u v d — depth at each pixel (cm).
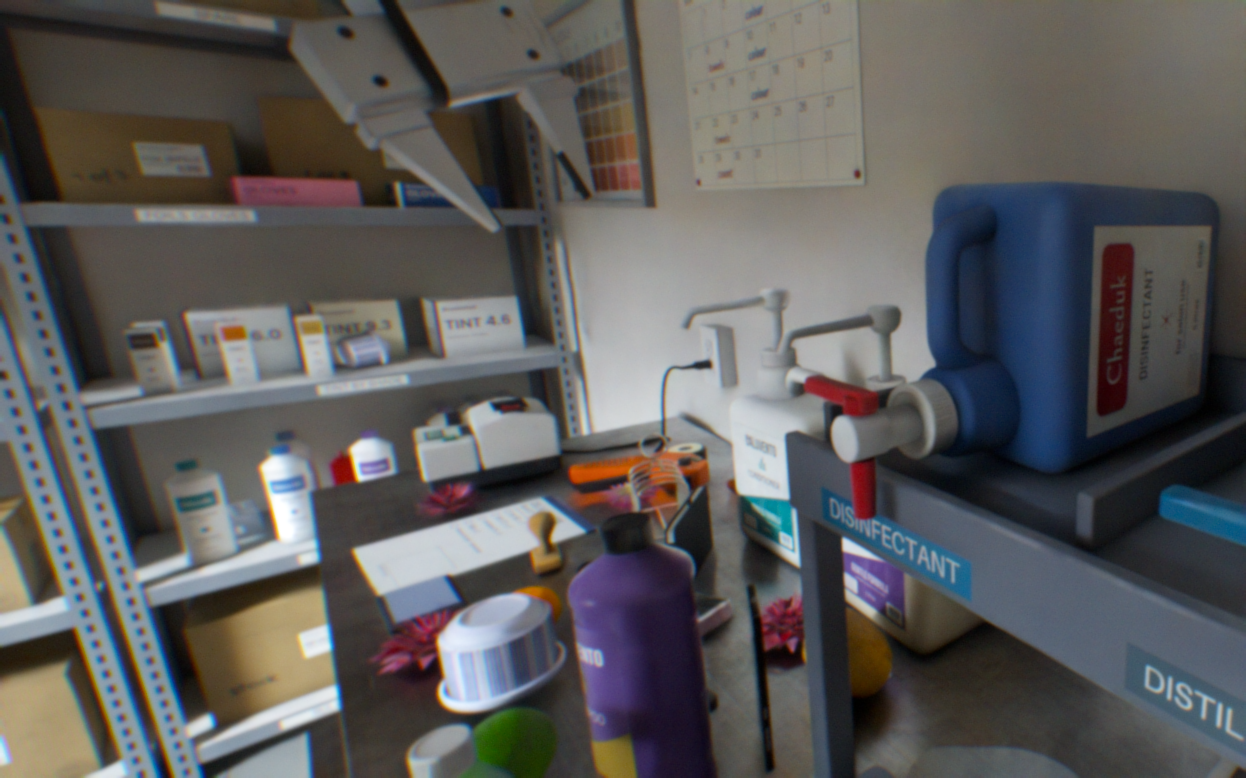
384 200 181.3
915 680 69.0
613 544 46.8
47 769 145.8
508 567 89.3
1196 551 34.5
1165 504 24.0
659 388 165.3
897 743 60.7
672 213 142.7
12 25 147.2
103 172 146.9
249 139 176.4
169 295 170.7
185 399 148.6
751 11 107.8
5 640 136.0
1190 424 55.7
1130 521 36.6
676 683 49.1
